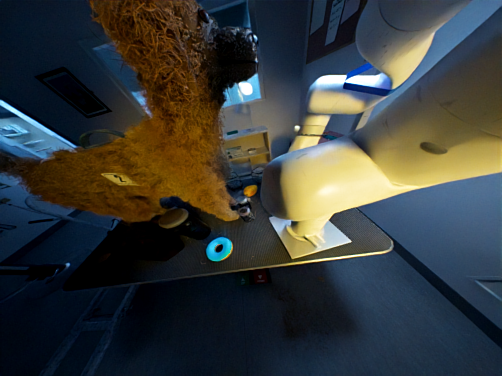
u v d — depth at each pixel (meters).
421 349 0.608
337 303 0.786
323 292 0.839
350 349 0.648
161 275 0.412
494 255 0.513
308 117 0.339
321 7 0.897
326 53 0.970
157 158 0.239
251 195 0.617
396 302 0.741
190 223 0.386
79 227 2.044
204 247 0.462
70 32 1.013
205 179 0.306
